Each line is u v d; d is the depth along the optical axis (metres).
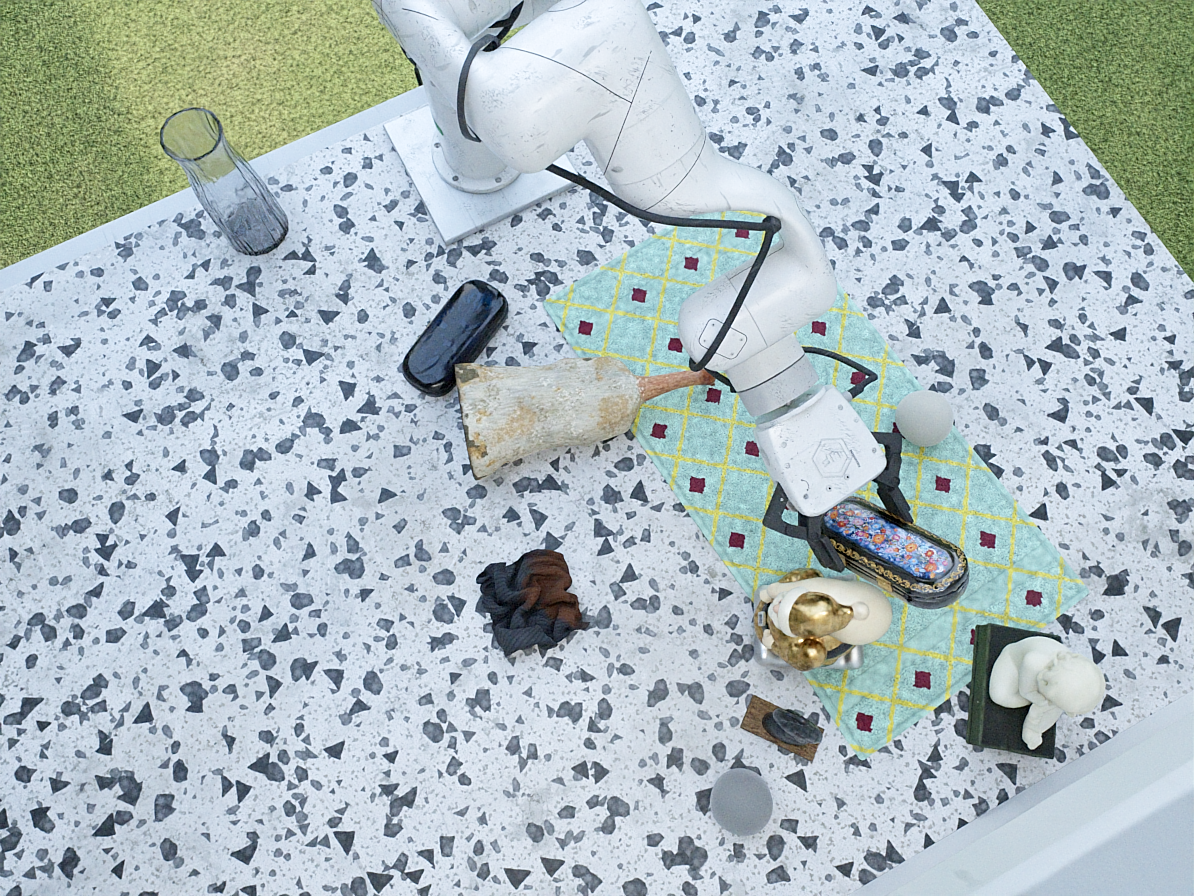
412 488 1.101
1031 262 1.179
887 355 1.141
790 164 1.220
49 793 1.009
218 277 1.179
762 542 1.077
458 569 1.074
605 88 0.643
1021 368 1.139
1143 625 1.053
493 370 1.070
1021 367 1.140
